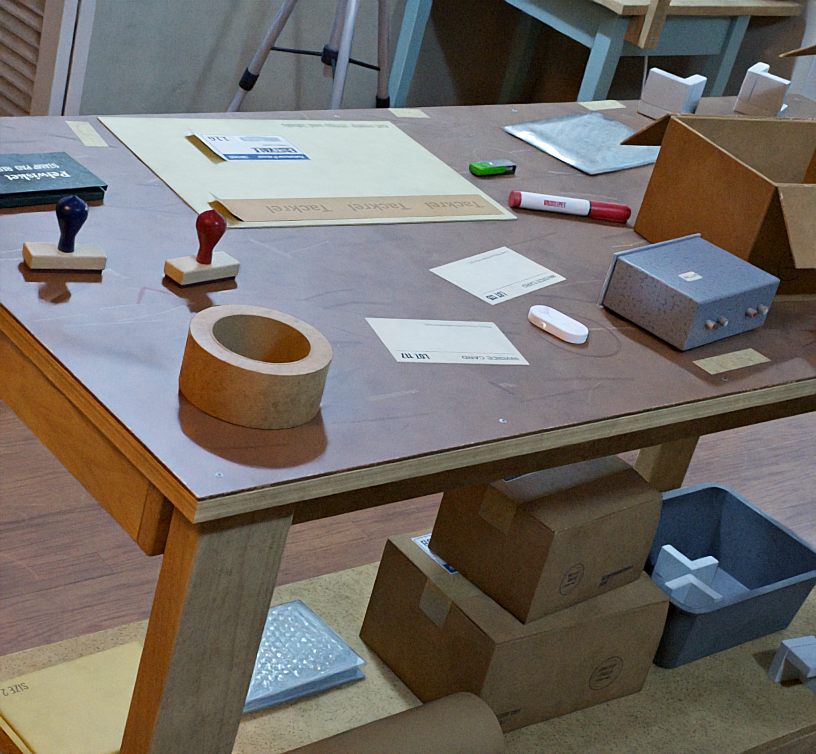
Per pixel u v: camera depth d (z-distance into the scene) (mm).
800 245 1668
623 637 2105
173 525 1293
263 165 1756
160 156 1710
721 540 2506
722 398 1546
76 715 1872
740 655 2331
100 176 1635
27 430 2853
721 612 2245
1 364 1445
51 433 1396
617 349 1573
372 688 2073
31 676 1910
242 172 1726
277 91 3840
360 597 2233
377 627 2125
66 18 2988
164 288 1459
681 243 1691
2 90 3148
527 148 2010
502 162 1912
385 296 1553
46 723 1850
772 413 1774
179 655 1324
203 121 1824
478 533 2022
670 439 1679
